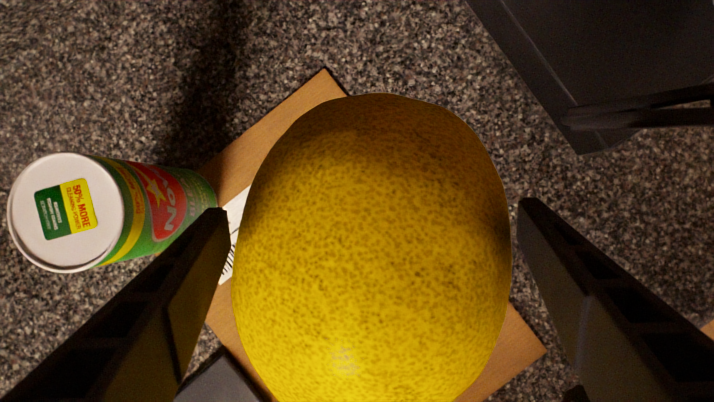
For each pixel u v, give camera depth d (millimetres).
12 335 514
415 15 497
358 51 500
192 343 118
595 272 116
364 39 499
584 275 108
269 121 499
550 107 470
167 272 121
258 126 499
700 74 413
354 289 127
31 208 328
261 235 140
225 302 501
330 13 501
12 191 326
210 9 506
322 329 129
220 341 505
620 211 489
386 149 137
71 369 92
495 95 494
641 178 489
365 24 499
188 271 117
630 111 127
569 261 114
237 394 492
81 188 326
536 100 493
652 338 91
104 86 510
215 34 506
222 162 501
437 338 131
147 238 368
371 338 128
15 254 514
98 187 326
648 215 488
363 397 133
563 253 118
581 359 109
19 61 513
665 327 92
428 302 129
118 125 510
